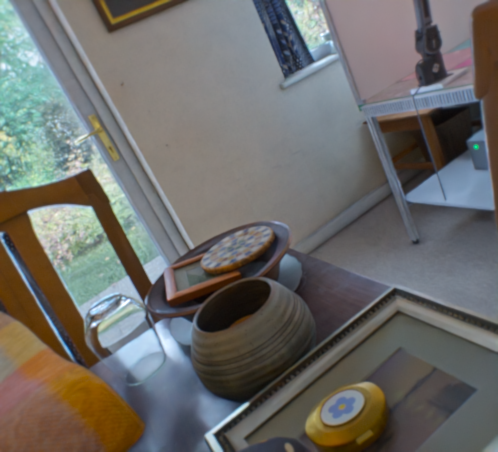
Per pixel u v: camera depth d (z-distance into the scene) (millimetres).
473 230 1910
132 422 303
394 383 335
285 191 2314
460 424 281
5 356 420
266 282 461
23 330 456
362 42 1786
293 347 398
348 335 392
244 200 2210
